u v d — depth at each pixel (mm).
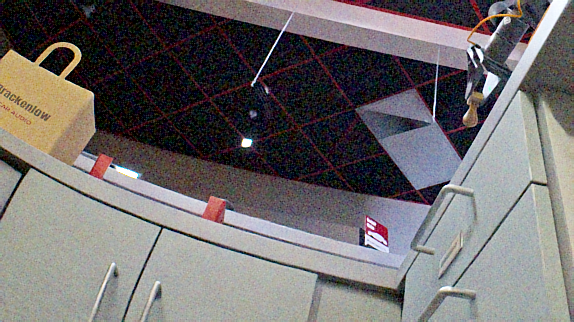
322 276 743
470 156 631
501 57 1049
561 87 555
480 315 429
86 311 492
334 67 3989
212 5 2518
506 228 448
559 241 388
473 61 1044
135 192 1047
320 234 4260
